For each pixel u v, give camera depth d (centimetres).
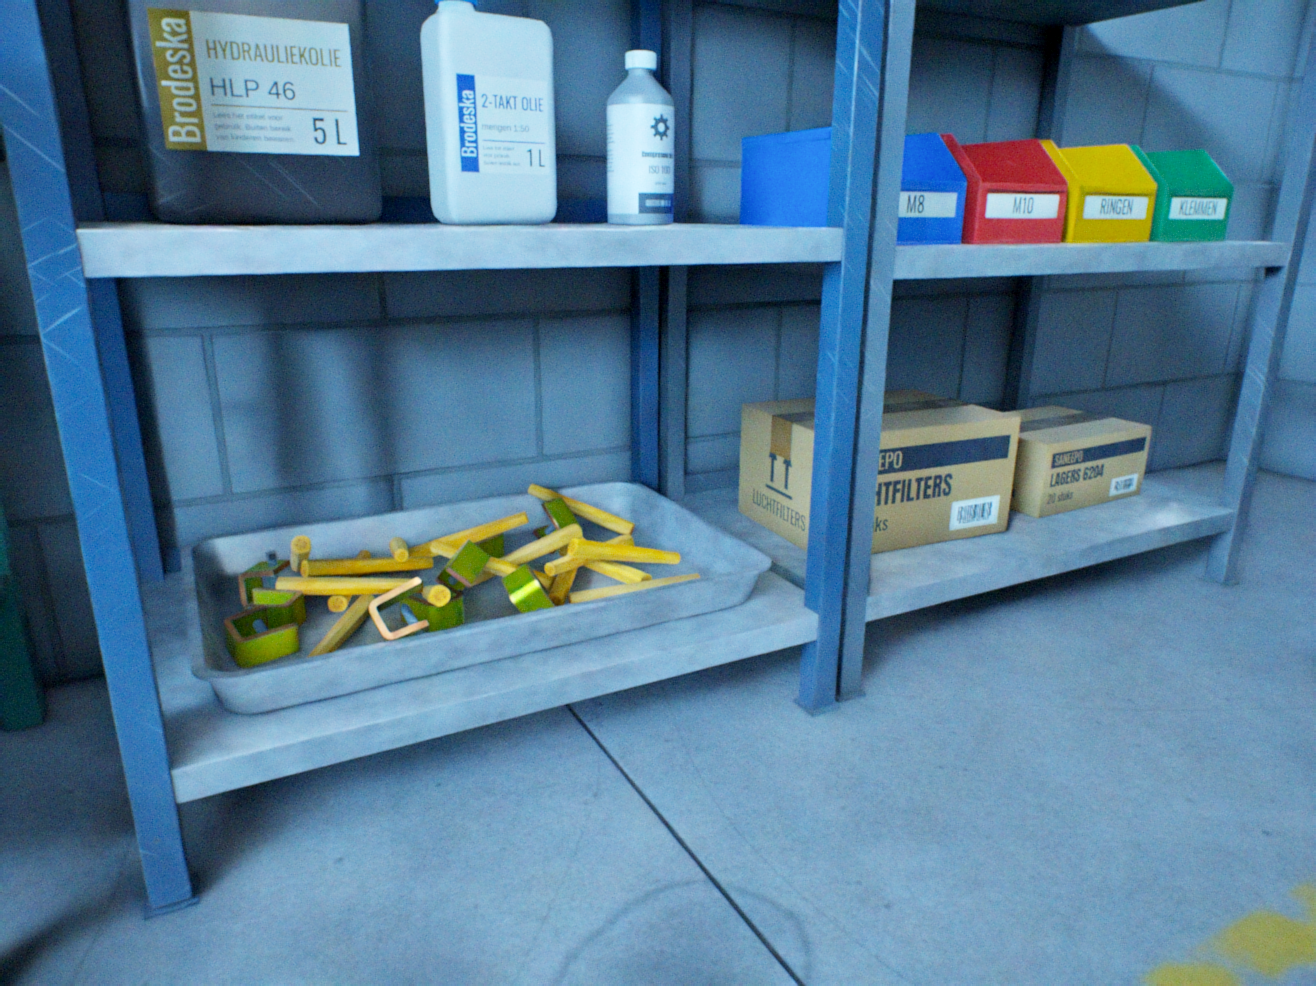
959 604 129.8
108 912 71.8
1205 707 103.0
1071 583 137.5
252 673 74.2
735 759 92.5
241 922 70.9
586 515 119.5
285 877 75.7
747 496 127.9
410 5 104.9
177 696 80.3
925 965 67.3
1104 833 81.8
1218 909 73.0
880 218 88.6
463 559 97.6
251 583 97.3
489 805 85.1
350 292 110.0
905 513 115.4
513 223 87.9
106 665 65.3
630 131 92.5
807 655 100.5
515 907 72.6
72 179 91.4
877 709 102.1
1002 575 112.2
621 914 72.0
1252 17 173.8
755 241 81.8
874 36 81.7
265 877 75.7
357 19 77.9
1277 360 127.8
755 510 126.3
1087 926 71.1
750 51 126.5
